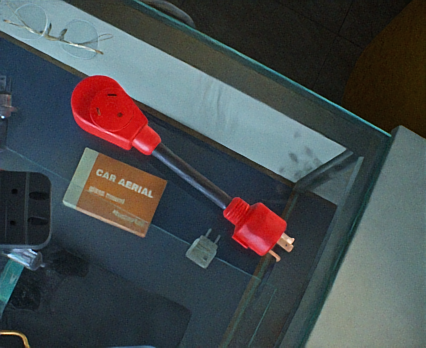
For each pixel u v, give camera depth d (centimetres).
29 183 38.5
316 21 187.1
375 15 190.9
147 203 105.0
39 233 38.0
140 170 105.9
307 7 187.6
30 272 85.1
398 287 75.6
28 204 38.2
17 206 38.0
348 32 188.1
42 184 38.7
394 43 149.5
